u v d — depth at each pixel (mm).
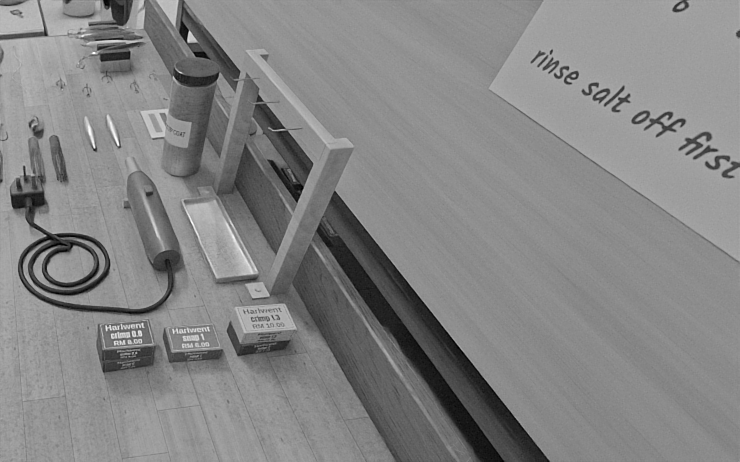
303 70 637
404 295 533
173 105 695
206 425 492
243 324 523
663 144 290
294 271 573
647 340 308
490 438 448
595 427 343
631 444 323
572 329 351
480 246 415
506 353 403
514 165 379
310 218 512
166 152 752
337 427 487
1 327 579
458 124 423
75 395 518
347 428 486
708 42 266
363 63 528
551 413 372
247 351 539
